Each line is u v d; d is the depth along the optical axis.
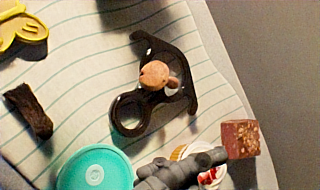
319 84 0.552
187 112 0.461
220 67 0.527
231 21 0.621
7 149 0.330
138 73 0.434
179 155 0.423
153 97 0.425
